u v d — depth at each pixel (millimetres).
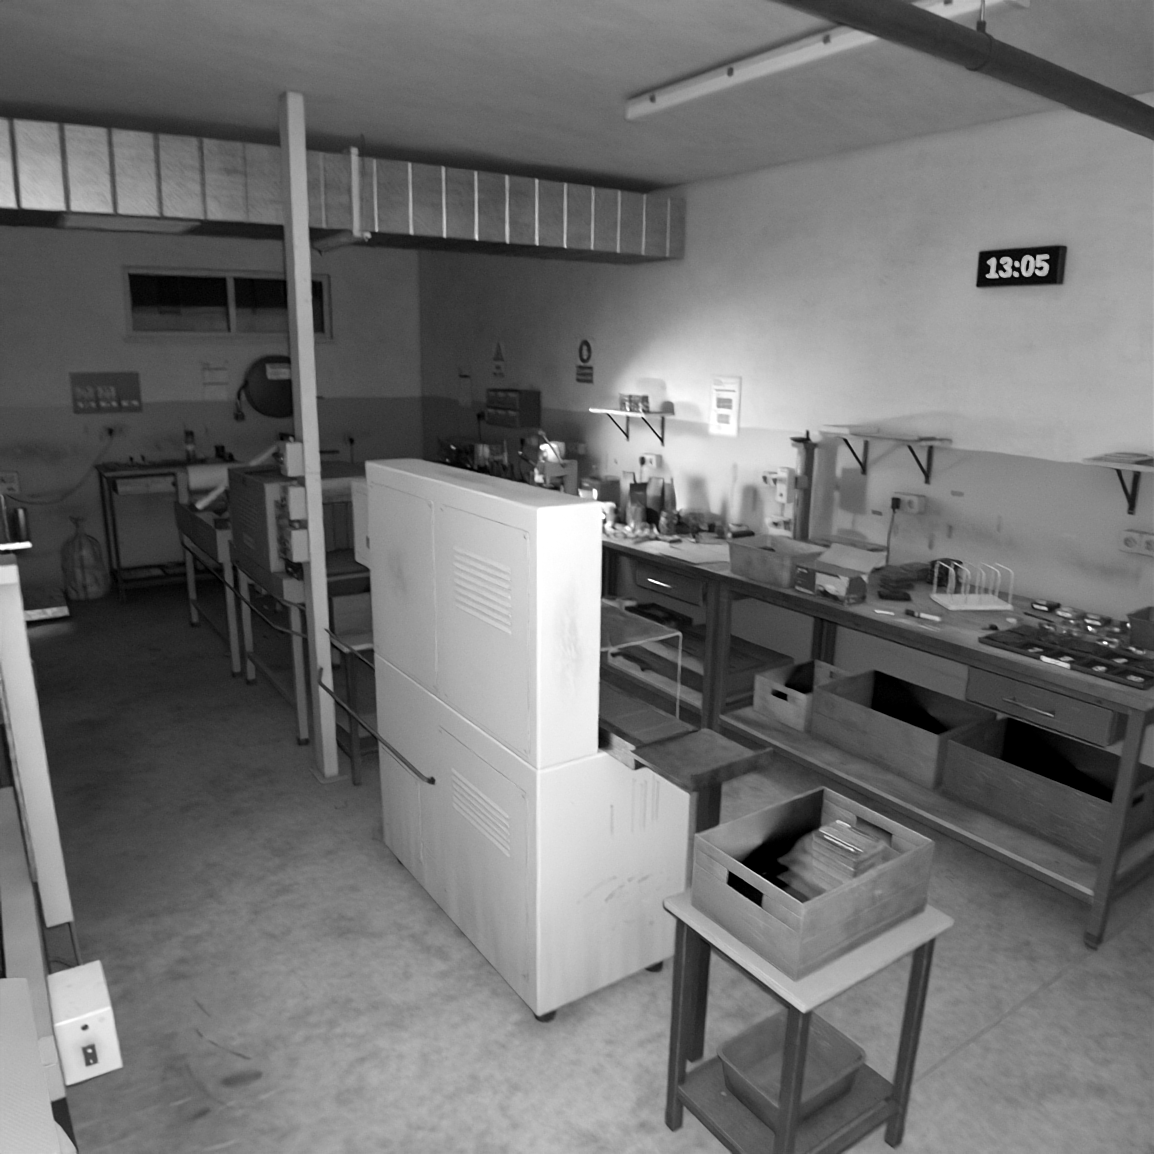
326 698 3678
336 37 2561
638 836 2376
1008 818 3031
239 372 7009
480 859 2475
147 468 6345
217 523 4665
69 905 1988
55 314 6205
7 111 3249
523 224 4305
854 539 4045
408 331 7721
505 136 3772
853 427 3889
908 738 3345
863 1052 1962
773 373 4459
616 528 4732
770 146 3872
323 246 4224
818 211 4088
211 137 3753
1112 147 2988
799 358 4306
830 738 3668
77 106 3220
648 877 2433
